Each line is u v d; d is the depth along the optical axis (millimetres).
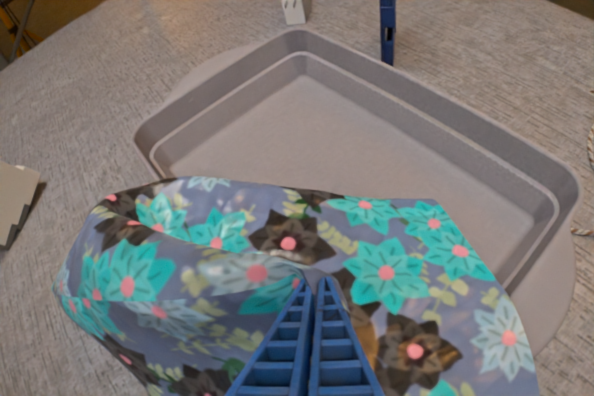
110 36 647
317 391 70
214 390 176
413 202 266
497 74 379
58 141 469
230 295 132
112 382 257
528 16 439
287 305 107
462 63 400
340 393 69
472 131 281
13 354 284
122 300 157
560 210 232
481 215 277
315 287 117
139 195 254
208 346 163
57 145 464
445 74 394
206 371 176
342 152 344
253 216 238
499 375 159
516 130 328
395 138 342
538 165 243
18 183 371
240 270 132
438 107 297
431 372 166
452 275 207
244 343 157
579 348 206
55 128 492
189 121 373
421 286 205
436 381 163
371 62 332
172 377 187
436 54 418
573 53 380
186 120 371
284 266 128
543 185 248
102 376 261
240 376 77
